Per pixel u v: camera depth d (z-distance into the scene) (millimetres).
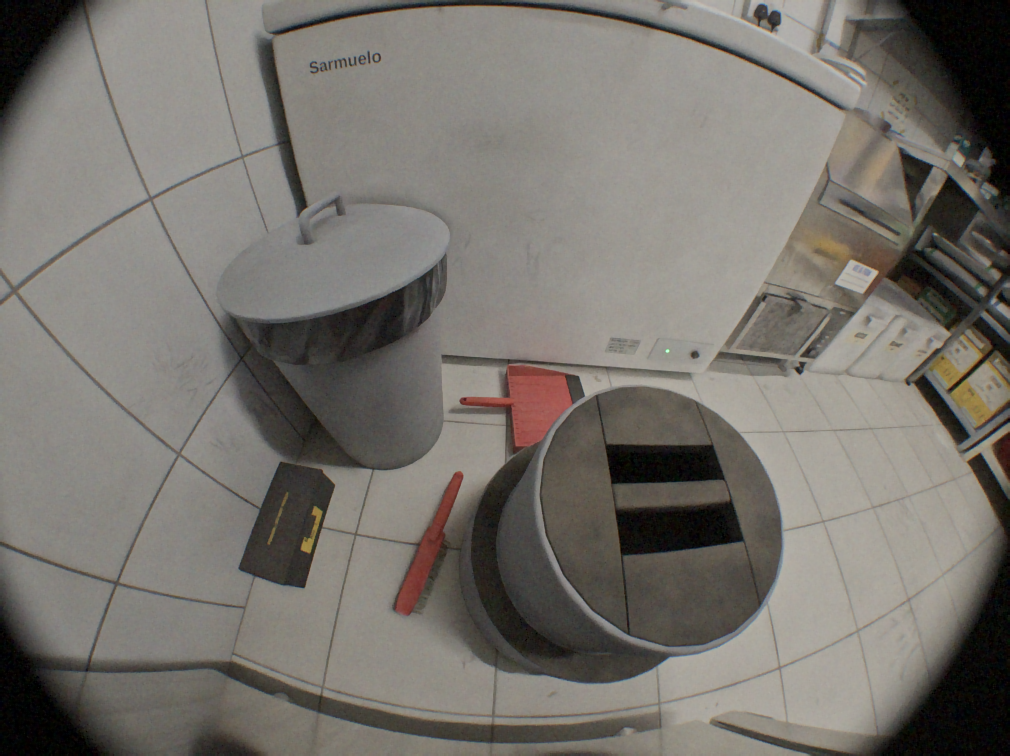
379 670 378
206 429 381
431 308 408
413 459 651
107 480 209
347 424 483
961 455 564
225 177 354
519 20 302
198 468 360
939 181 294
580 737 306
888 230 393
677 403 302
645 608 172
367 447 553
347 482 621
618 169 461
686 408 298
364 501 596
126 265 228
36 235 116
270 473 543
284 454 595
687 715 307
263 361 522
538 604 248
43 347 140
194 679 198
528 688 370
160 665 205
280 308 282
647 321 706
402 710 335
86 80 106
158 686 145
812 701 256
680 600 173
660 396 309
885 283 856
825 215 461
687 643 151
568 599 186
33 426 128
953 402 637
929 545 384
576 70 351
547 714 338
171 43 176
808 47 491
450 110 411
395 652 403
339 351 336
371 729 237
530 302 695
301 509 494
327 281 300
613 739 230
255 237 455
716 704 309
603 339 761
